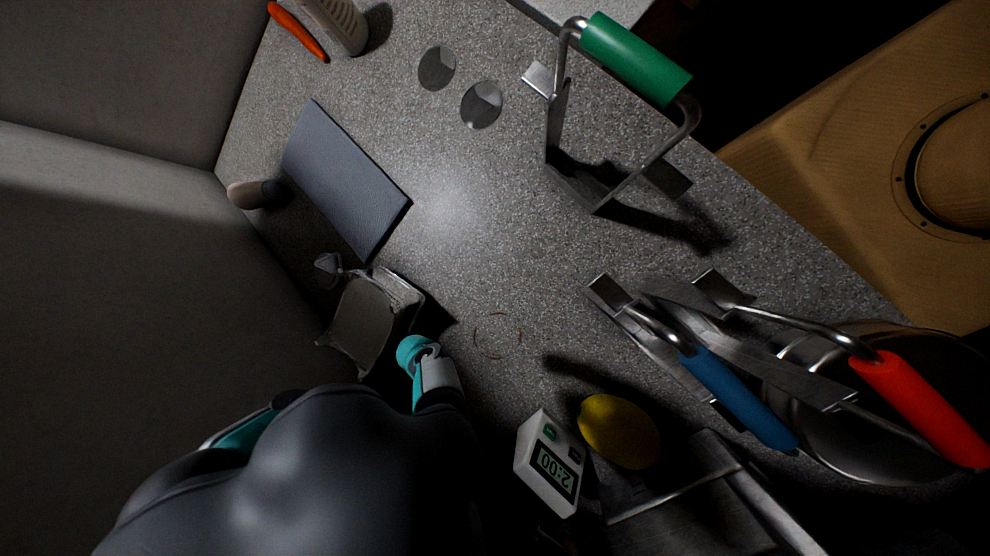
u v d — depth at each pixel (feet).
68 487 0.525
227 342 1.011
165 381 0.789
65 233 0.856
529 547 0.320
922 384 0.243
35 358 0.617
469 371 1.143
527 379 1.048
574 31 0.343
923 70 0.690
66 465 0.543
